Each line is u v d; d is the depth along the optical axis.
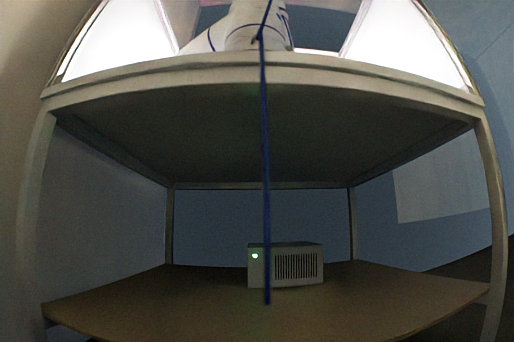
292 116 0.526
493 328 0.199
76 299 0.387
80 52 0.446
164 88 0.336
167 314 0.439
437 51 0.492
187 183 1.286
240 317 0.458
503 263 0.245
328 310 0.466
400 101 0.353
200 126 0.574
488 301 0.255
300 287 0.712
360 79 0.343
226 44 0.432
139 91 0.334
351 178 1.223
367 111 0.478
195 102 0.456
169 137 0.635
